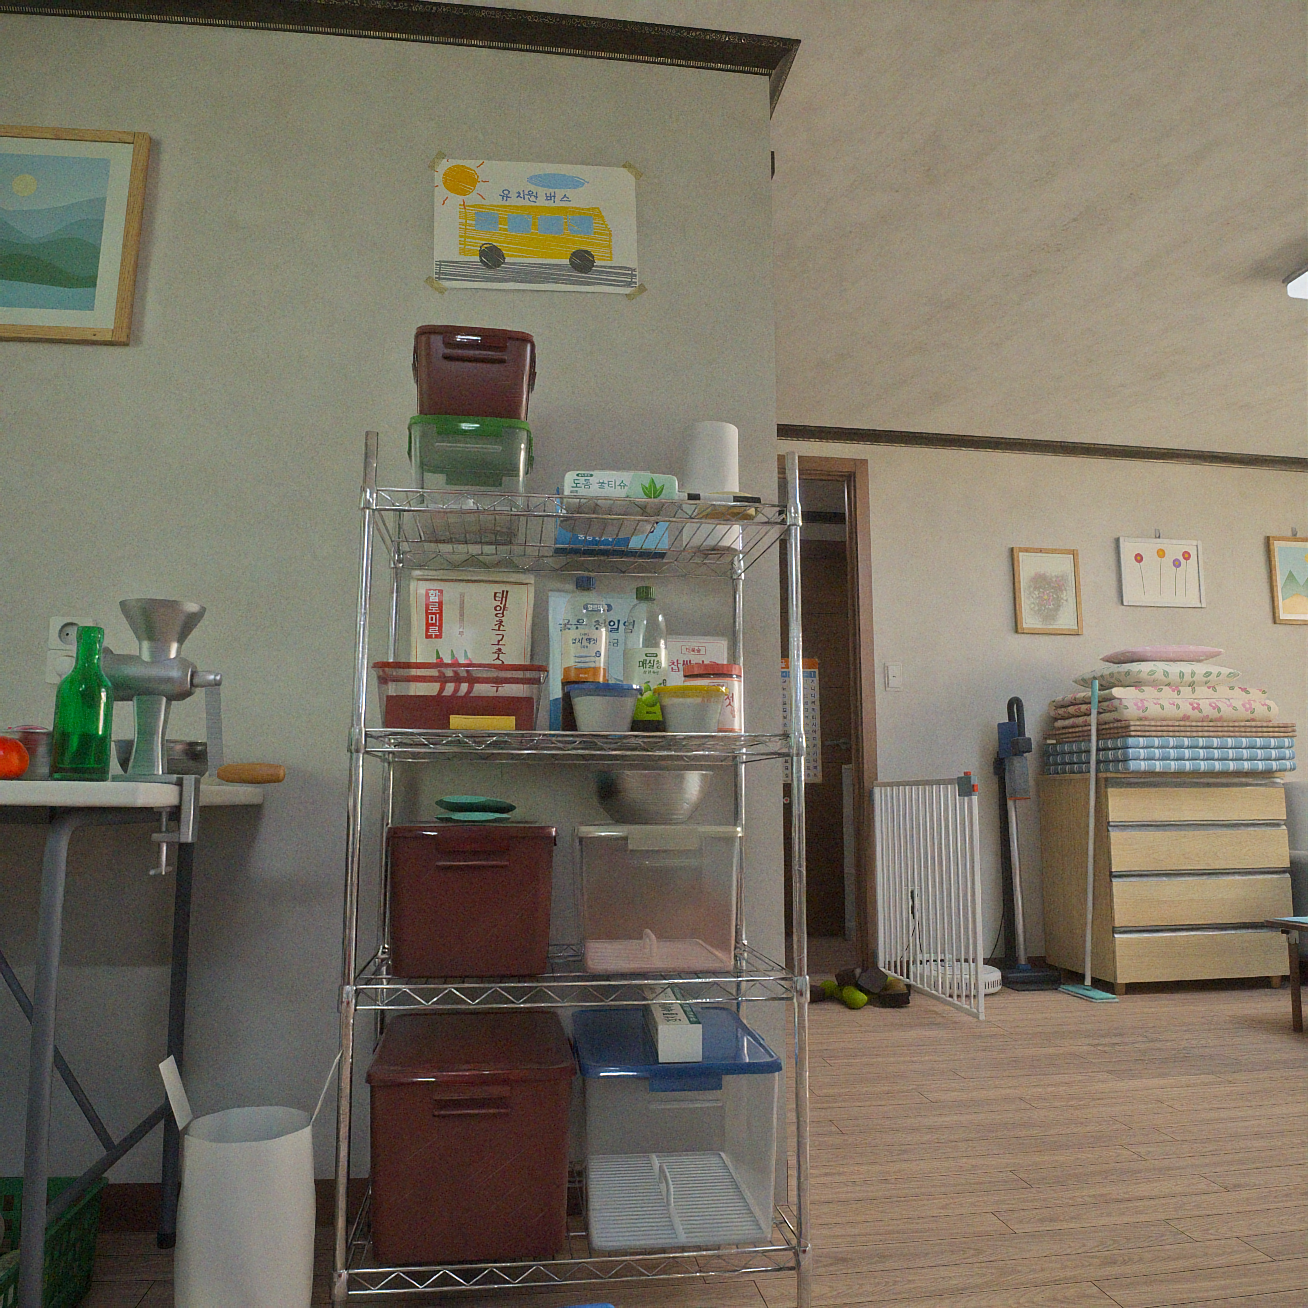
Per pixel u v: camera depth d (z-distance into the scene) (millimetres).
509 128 1978
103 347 1805
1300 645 4445
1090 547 4366
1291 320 3216
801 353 3521
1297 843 3945
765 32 2020
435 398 1569
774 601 1912
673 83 2044
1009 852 4059
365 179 1921
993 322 3274
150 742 1272
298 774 1746
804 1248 1352
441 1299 1403
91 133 1837
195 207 1867
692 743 1748
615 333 1946
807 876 5285
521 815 1789
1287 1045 2824
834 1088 2472
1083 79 2138
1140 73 2113
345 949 1330
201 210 1867
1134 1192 1780
